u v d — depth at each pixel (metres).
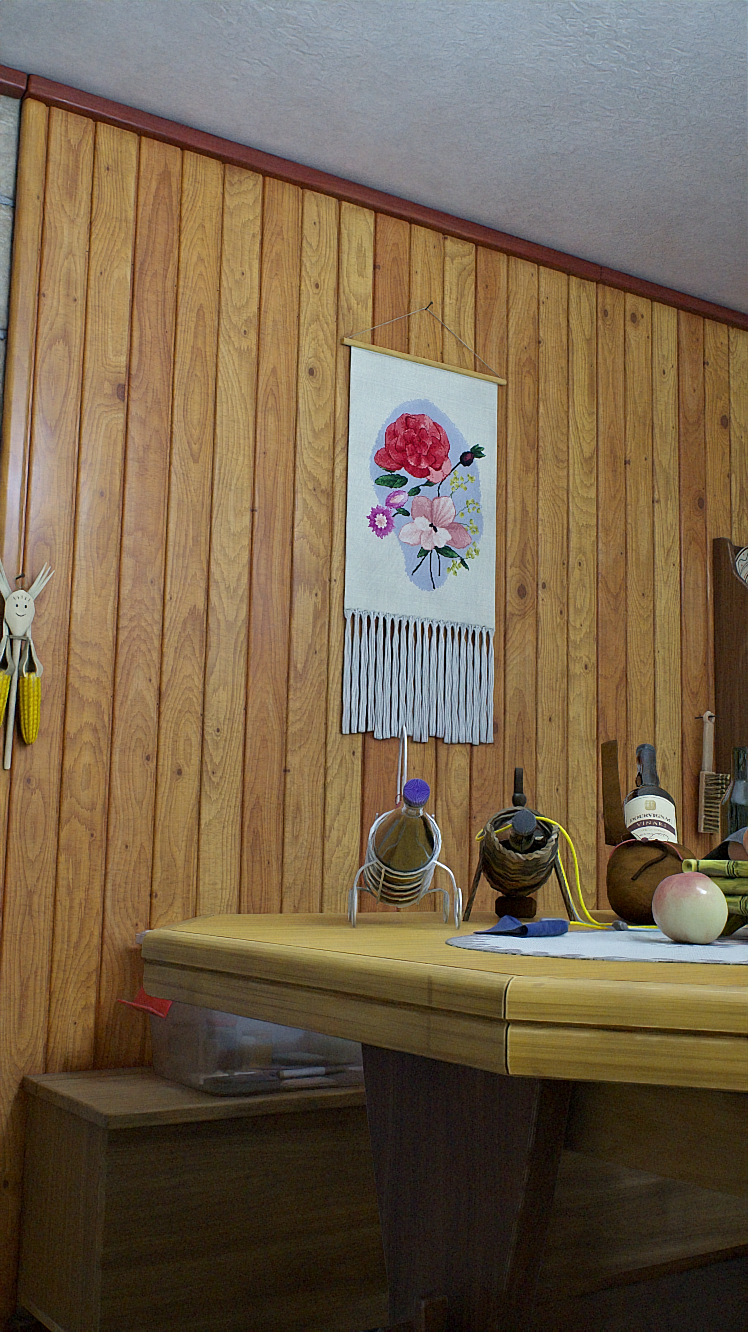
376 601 2.882
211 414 2.722
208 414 2.717
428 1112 1.376
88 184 2.625
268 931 1.537
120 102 2.654
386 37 2.423
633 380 3.390
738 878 1.527
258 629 2.729
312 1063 2.507
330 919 1.830
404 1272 1.383
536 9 2.334
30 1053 2.389
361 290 2.956
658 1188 2.669
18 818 2.420
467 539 3.035
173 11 2.361
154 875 2.552
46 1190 2.256
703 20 2.354
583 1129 1.288
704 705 3.409
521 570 3.125
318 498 2.839
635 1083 0.995
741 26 2.369
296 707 2.758
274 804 2.708
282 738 2.734
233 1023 2.438
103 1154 2.072
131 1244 2.072
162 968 1.483
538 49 2.449
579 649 3.198
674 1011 0.986
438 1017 1.090
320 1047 2.556
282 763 2.729
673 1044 0.986
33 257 2.537
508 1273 1.262
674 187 2.944
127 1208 2.075
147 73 2.552
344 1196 2.283
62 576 2.512
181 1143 2.133
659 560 3.375
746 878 1.519
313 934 1.500
